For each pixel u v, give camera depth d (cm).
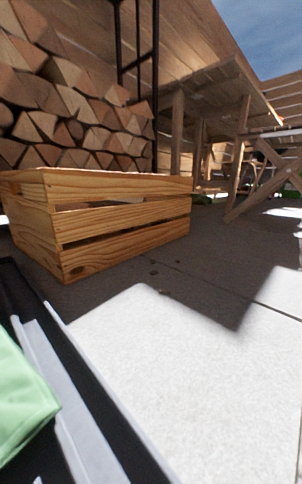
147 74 130.0
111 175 39.8
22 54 54.2
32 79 57.0
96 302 33.0
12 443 11.2
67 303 32.6
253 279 41.8
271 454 14.9
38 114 59.9
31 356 18.0
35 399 13.3
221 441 15.6
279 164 77.1
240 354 23.5
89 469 12.0
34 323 24.1
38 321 24.5
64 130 66.8
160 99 107.9
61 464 12.2
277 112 281.7
